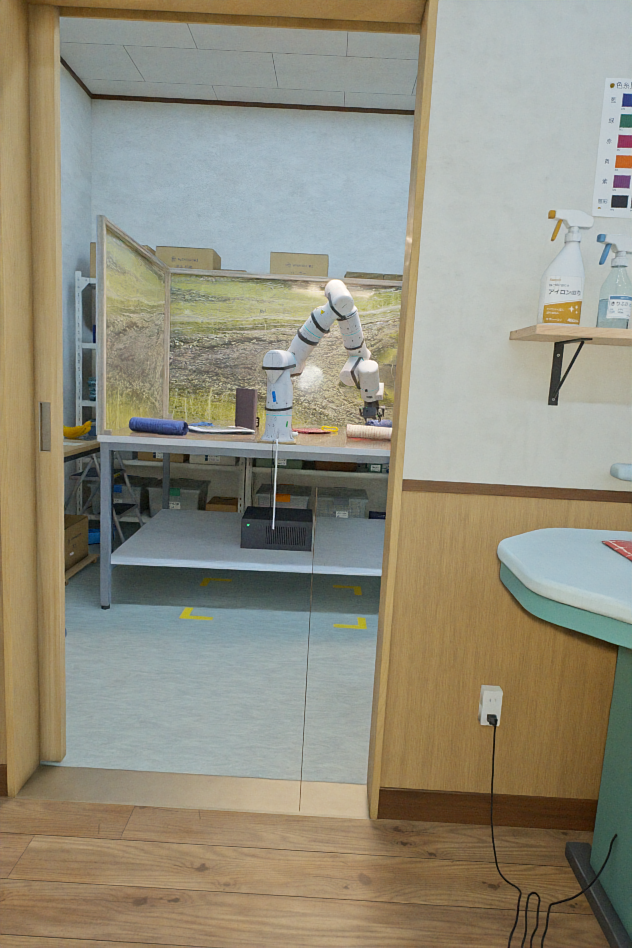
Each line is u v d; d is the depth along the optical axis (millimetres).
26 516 1607
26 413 1576
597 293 1424
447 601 1541
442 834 1582
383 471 4399
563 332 1254
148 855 1461
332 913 1330
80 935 1246
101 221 2664
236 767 1807
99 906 1316
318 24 1508
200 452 2827
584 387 1456
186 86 4157
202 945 1239
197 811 1617
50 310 1584
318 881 1412
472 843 1556
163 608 2987
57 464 1644
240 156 4403
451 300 1432
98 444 3332
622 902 1300
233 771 1788
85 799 1636
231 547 3288
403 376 1448
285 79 3984
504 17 1341
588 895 1392
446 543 1519
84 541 3573
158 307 3789
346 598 3262
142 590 3216
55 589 1696
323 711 2138
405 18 1448
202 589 3279
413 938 1280
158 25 3441
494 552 1520
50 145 1524
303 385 4067
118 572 3479
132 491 4204
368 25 1506
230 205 4454
